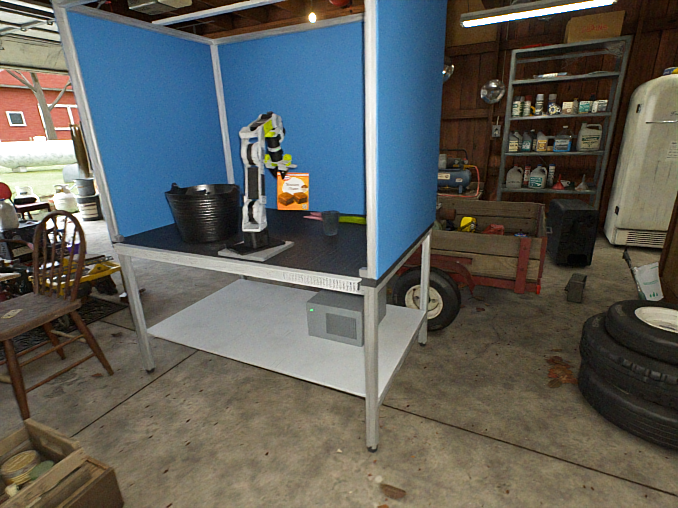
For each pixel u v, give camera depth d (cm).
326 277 127.9
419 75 140.2
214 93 228.4
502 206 294.0
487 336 225.5
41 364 216.3
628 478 135.2
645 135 325.9
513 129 437.7
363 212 213.7
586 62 391.5
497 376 190.1
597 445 148.7
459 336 226.5
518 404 171.0
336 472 140.9
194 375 200.3
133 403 181.6
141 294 302.2
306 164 220.5
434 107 167.0
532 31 403.3
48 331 208.3
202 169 226.2
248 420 167.7
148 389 191.0
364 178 207.2
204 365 208.4
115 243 179.4
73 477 119.3
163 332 198.4
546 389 179.9
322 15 487.1
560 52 385.4
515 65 408.0
